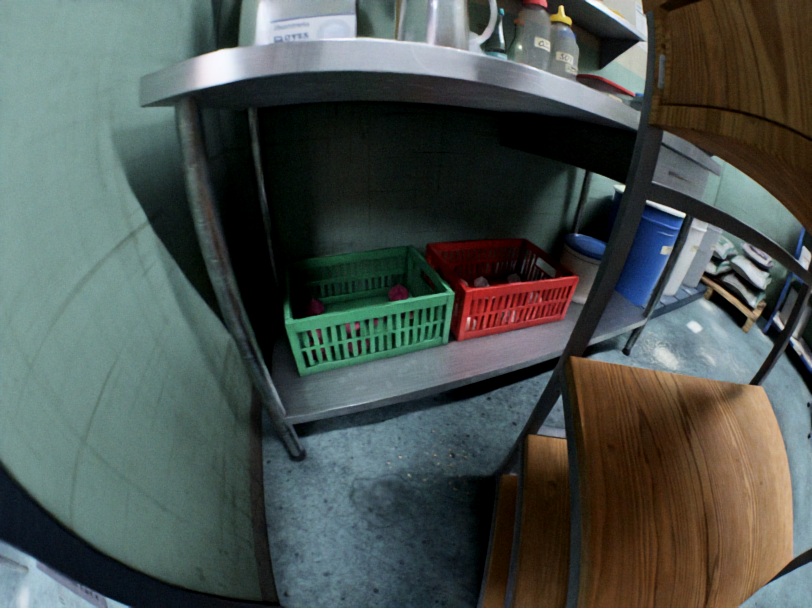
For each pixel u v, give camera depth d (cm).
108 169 20.6
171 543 20.4
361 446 75.6
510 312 83.2
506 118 85.0
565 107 39.3
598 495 23.1
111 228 22.8
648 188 25.3
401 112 81.9
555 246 137.4
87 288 18.4
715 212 23.3
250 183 79.1
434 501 63.9
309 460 70.6
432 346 80.0
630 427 29.5
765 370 30.4
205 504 32.9
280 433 61.7
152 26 17.7
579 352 39.8
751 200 135.9
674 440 27.0
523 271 110.1
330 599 42.6
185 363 40.2
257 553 42.9
